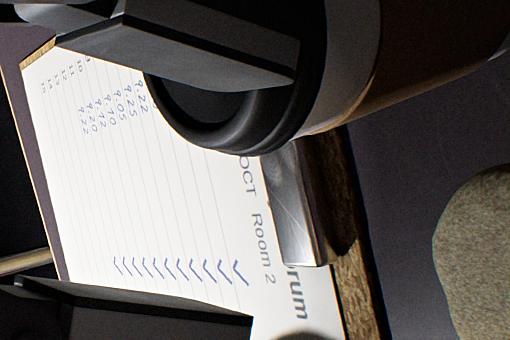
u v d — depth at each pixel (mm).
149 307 110
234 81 128
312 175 294
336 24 164
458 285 214
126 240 475
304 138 293
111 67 440
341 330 306
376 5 170
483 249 203
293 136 179
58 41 123
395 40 174
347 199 288
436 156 249
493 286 204
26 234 3434
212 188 370
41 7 109
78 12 108
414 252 267
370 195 281
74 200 541
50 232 617
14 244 3645
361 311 295
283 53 117
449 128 242
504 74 221
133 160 441
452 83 238
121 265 491
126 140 444
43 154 578
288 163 296
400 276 276
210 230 381
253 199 341
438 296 262
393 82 184
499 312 205
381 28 172
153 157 418
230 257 370
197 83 134
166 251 429
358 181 285
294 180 295
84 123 494
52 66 522
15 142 3280
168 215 418
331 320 311
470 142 236
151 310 110
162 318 111
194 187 386
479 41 194
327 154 292
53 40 513
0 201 3698
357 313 297
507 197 194
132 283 482
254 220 344
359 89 180
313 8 161
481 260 205
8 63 617
